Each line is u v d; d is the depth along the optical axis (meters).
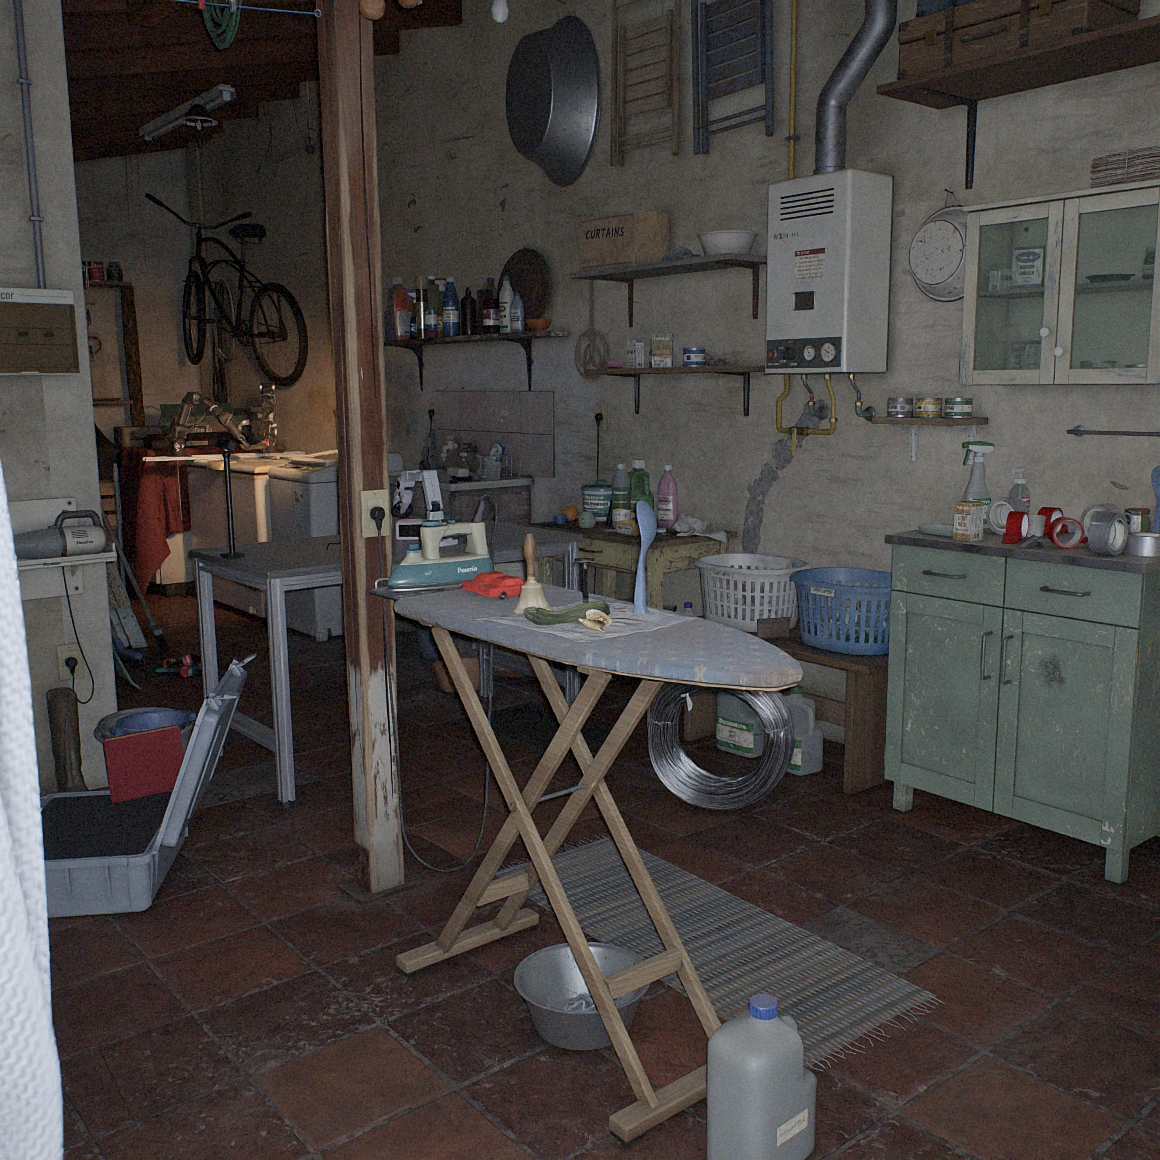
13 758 0.454
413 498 5.623
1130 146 3.187
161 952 2.711
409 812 3.585
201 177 8.308
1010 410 3.558
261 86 6.831
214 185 8.142
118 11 4.050
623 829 2.376
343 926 2.833
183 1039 2.347
